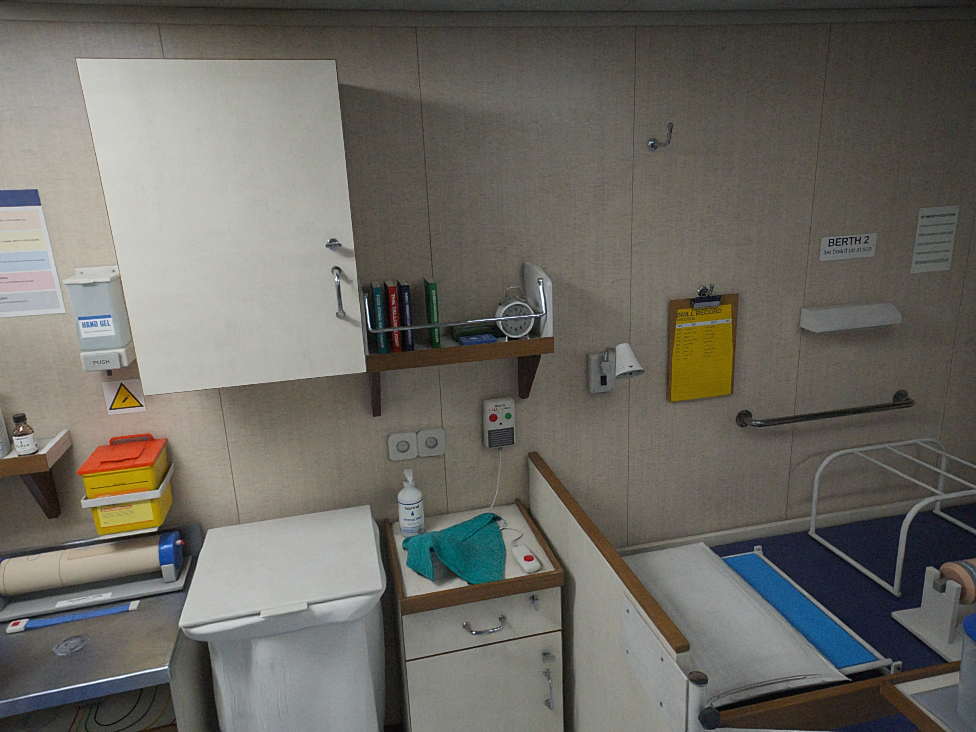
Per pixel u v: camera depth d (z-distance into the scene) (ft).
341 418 6.409
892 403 7.617
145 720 5.420
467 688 5.901
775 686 5.119
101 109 4.292
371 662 5.867
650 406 7.159
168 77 4.330
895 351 7.707
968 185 7.365
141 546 5.821
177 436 6.100
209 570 5.565
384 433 6.546
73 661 5.061
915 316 7.647
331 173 4.693
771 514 7.895
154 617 5.503
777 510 7.900
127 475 5.550
